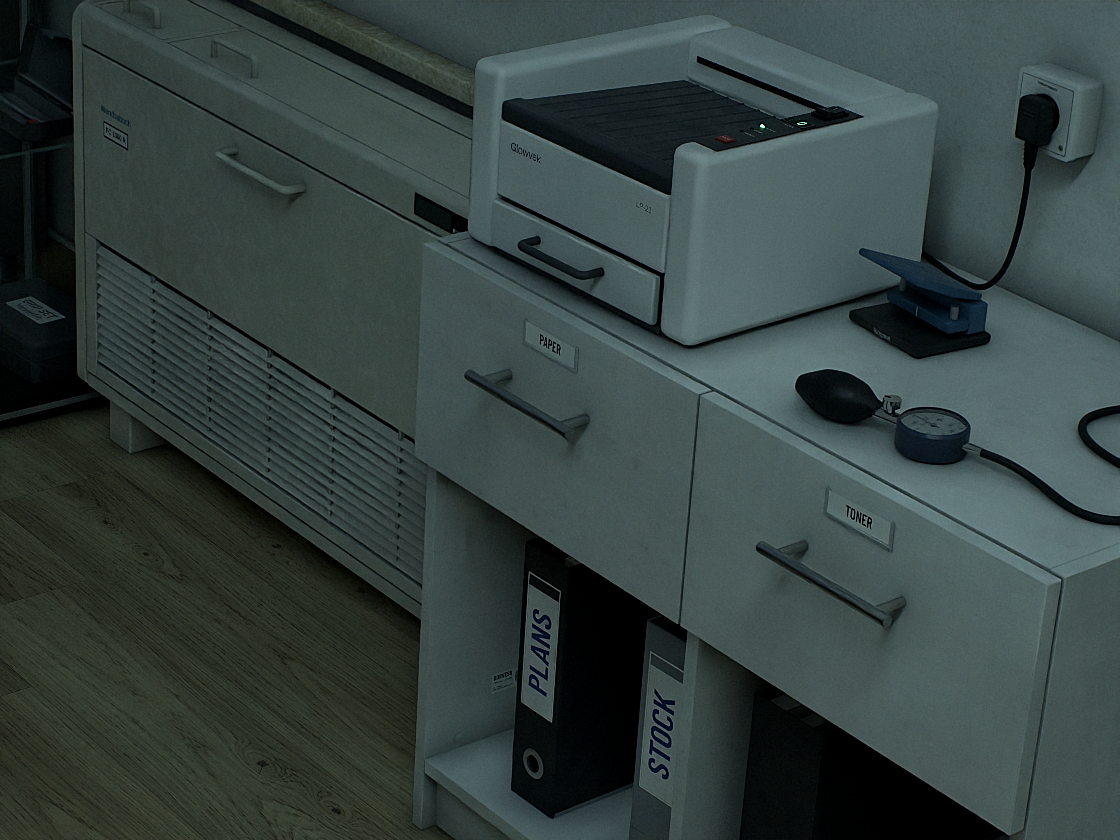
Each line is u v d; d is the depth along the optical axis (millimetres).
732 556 2680
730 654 2716
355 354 3557
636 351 2748
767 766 2827
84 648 3627
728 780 2899
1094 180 2837
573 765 3138
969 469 2544
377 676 3606
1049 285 2919
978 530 2435
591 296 2842
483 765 3244
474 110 2915
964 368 2753
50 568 3817
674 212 2706
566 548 2893
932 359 2769
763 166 2714
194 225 3807
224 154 3644
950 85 2967
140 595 3763
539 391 2869
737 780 2908
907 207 2879
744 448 2629
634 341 2766
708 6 3244
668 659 2907
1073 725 2455
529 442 2903
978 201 2973
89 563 3836
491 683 3272
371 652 3661
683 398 2685
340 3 3846
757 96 2959
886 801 2860
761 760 2833
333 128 3521
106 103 3926
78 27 3939
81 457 4131
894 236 2882
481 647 3239
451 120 3569
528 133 2859
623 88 2983
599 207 2797
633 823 3021
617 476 2796
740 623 2693
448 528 3135
